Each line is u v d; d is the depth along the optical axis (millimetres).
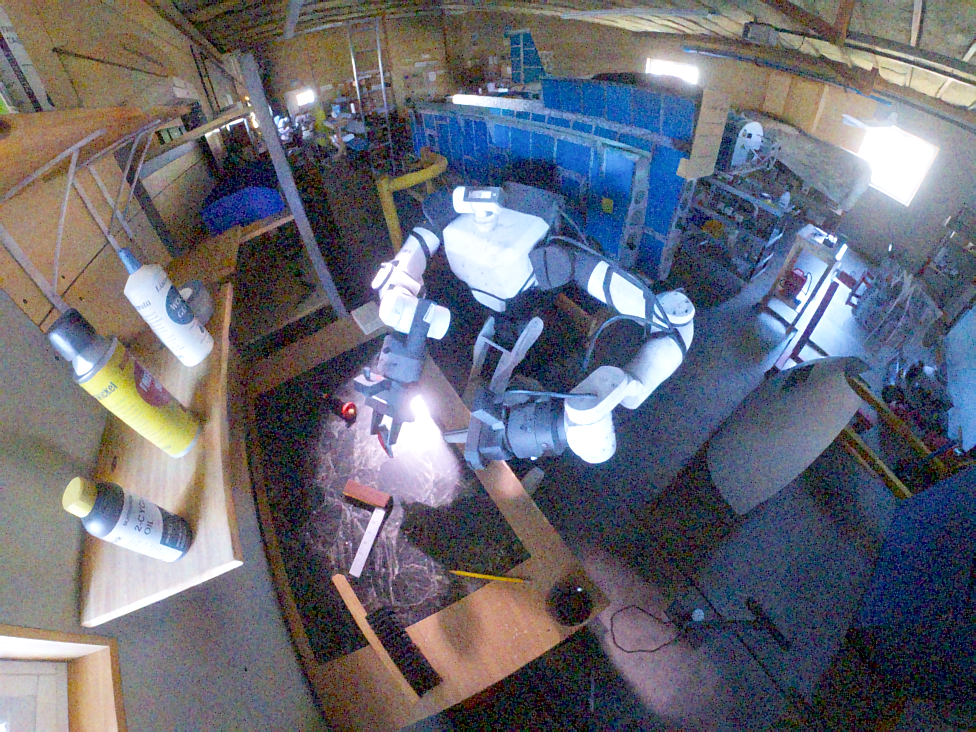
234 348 1017
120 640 174
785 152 3043
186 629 277
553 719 677
